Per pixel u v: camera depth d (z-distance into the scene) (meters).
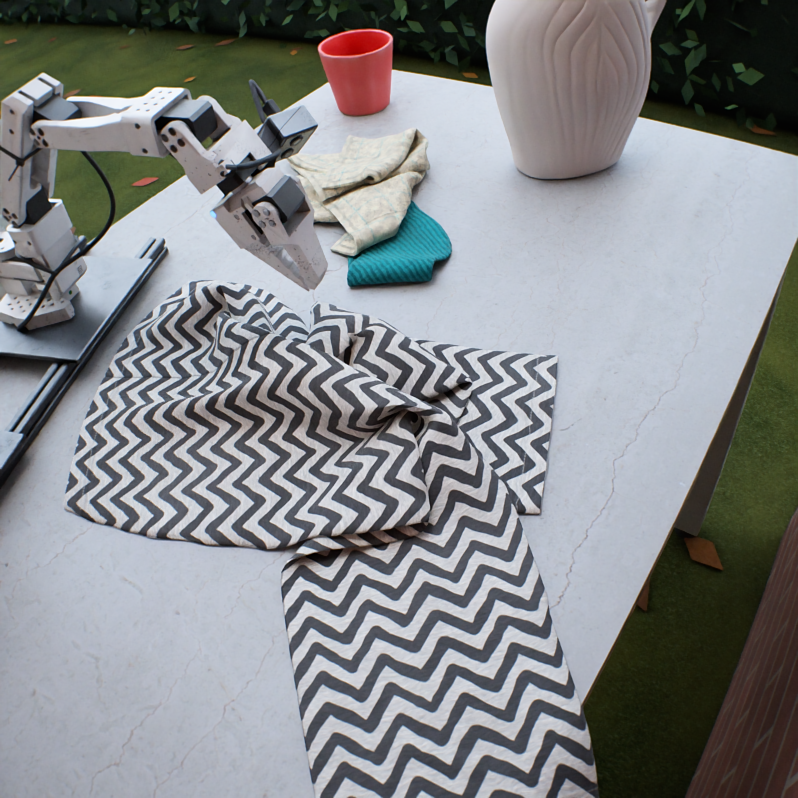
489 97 1.022
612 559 0.496
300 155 0.920
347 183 0.814
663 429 0.571
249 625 0.487
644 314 0.667
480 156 0.900
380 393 0.562
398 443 0.545
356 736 0.423
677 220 0.768
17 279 0.705
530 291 0.705
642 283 0.699
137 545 0.541
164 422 0.616
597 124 0.783
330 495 0.537
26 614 0.504
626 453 0.558
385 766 0.409
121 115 0.497
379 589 0.493
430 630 0.468
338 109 1.040
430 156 0.911
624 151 0.881
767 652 0.888
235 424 0.608
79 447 0.611
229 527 0.540
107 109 0.540
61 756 0.428
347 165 0.871
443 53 3.023
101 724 0.442
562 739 0.409
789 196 0.786
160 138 0.506
